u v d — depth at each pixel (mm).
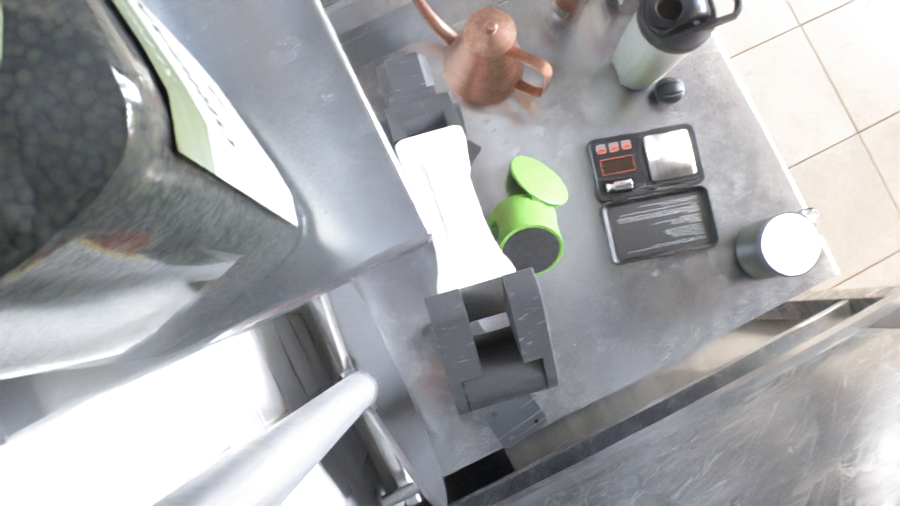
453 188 683
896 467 593
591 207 1070
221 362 565
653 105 1085
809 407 836
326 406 409
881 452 634
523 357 635
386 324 1051
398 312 1053
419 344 1049
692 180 1072
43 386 252
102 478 314
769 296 1064
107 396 255
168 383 442
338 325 721
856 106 1999
